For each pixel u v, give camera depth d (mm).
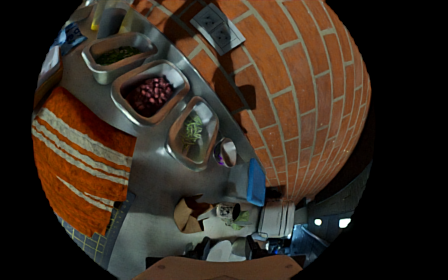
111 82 143
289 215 328
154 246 90
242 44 179
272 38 139
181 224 139
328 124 188
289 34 110
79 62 71
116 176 100
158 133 206
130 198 115
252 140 385
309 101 190
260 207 533
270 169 499
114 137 118
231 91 276
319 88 148
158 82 202
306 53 117
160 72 211
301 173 440
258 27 133
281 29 112
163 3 122
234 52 197
